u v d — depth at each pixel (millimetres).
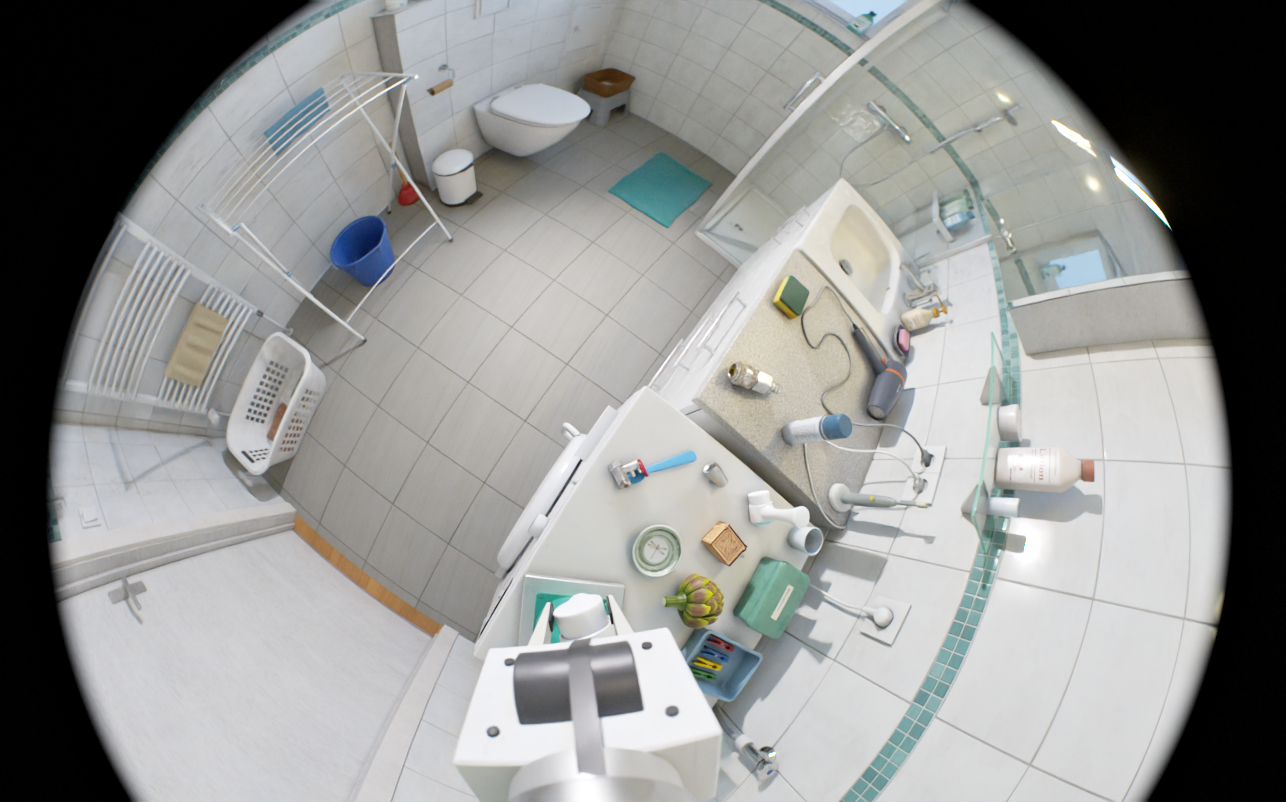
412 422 1203
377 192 887
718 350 746
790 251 689
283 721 383
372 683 766
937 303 741
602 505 591
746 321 644
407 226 1081
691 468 633
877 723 406
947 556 464
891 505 578
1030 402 371
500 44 447
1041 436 334
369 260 888
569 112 828
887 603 530
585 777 84
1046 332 303
